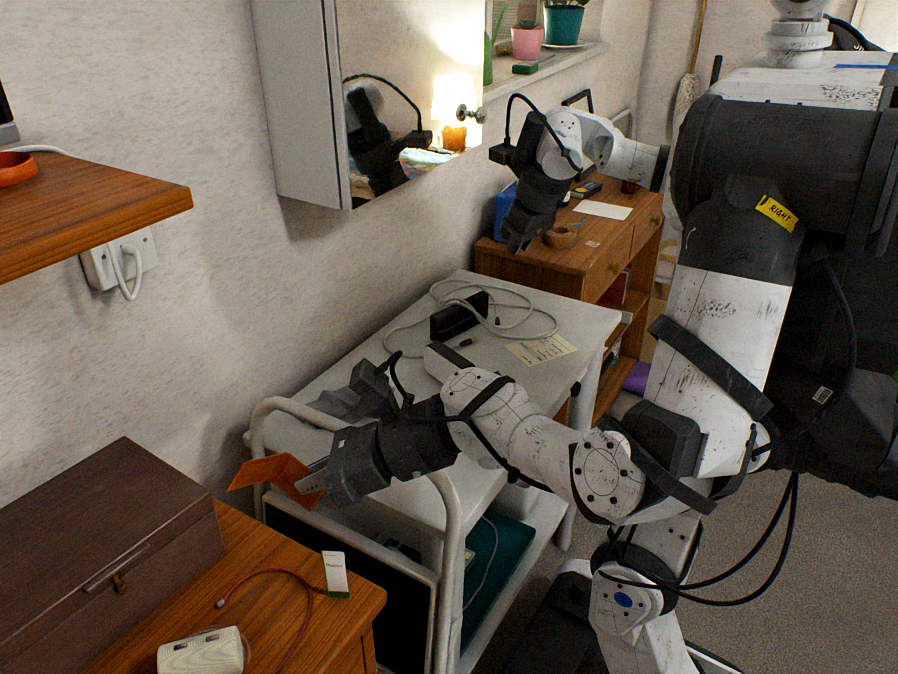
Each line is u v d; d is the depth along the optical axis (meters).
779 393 0.777
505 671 1.378
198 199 0.957
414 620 1.032
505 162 1.198
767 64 0.677
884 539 1.915
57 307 0.818
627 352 2.561
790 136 0.482
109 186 0.629
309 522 1.089
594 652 1.437
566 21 1.966
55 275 0.805
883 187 0.457
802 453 0.802
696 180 0.522
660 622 1.140
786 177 0.485
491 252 1.704
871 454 0.750
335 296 1.304
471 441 0.797
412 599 1.019
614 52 2.307
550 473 0.660
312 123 0.981
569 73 2.012
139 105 0.838
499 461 0.735
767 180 0.492
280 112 1.003
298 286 1.200
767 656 1.612
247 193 1.034
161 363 0.981
